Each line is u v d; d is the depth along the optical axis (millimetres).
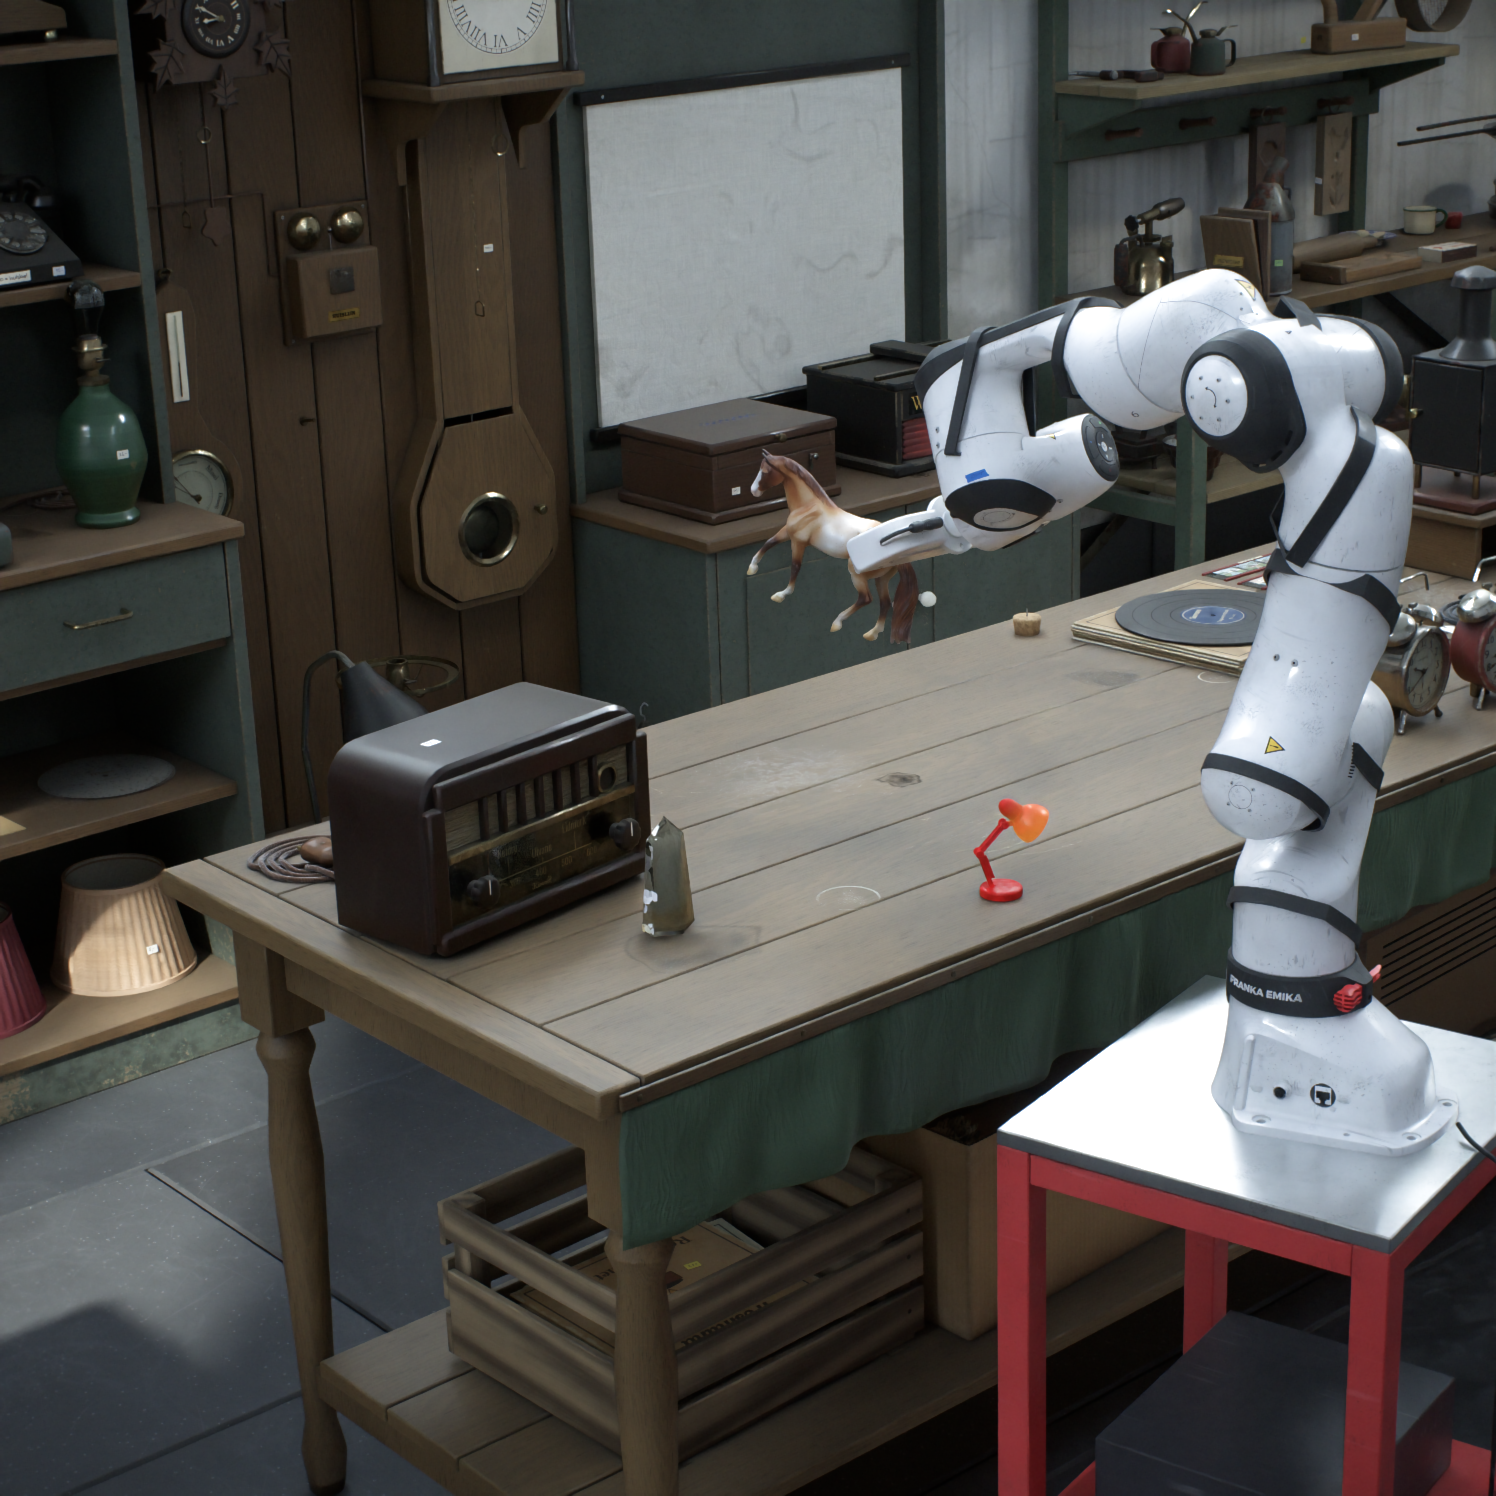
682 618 4832
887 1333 3091
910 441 5114
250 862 2979
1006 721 3356
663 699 4929
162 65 4159
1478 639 3309
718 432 4860
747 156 5105
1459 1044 2721
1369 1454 2446
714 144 5049
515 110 4664
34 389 4312
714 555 4755
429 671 4879
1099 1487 2719
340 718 4780
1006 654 3608
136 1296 3661
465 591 4810
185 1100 4205
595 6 4827
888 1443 3285
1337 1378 2788
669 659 4888
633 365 5044
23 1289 3687
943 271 5439
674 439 4841
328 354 4601
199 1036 4335
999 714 3381
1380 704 2555
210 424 4488
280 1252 3761
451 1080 4242
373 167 4575
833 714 3402
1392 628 2452
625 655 4984
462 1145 4038
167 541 4051
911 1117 2702
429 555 4744
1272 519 2470
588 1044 2539
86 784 4271
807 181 5211
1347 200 6093
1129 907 2848
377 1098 4192
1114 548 6070
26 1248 3792
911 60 5326
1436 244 5964
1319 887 2516
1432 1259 3642
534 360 4873
